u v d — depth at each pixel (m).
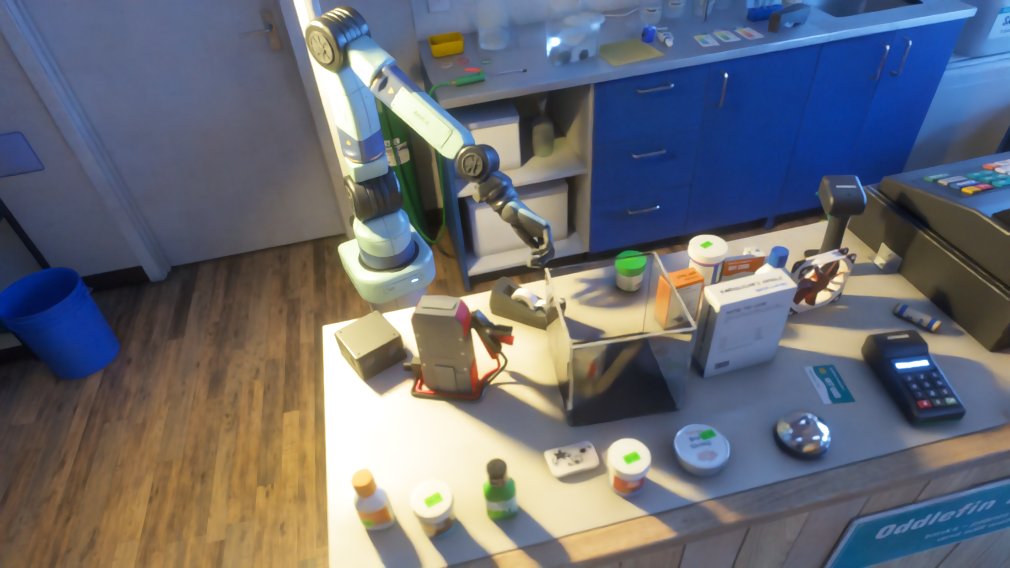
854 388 1.073
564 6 2.544
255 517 1.990
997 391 1.045
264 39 2.454
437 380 1.119
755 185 2.658
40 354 2.413
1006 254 1.058
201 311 2.771
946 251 1.152
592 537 0.912
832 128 2.549
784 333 1.180
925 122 2.738
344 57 1.214
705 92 2.308
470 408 1.108
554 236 2.742
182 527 1.984
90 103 2.466
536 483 0.986
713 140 2.458
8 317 2.380
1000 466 1.068
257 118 2.650
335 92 1.298
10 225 2.633
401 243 1.569
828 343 1.153
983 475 1.077
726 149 2.500
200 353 2.571
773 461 0.982
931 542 1.220
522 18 2.538
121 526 2.004
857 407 1.044
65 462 2.212
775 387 1.088
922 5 2.361
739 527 0.927
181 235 2.930
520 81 2.141
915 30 2.333
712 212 2.705
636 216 2.625
